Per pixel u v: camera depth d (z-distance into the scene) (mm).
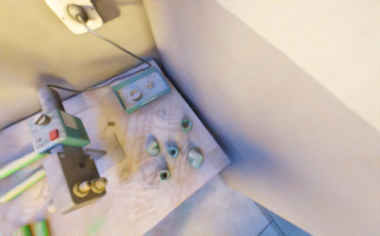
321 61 118
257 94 209
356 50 97
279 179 302
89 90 509
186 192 389
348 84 111
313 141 170
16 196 371
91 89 502
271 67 162
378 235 167
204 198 1072
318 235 294
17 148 420
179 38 331
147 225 356
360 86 106
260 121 241
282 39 134
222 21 187
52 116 298
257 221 1025
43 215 357
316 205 240
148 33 497
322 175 189
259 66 176
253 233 996
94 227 350
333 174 173
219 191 1095
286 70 149
